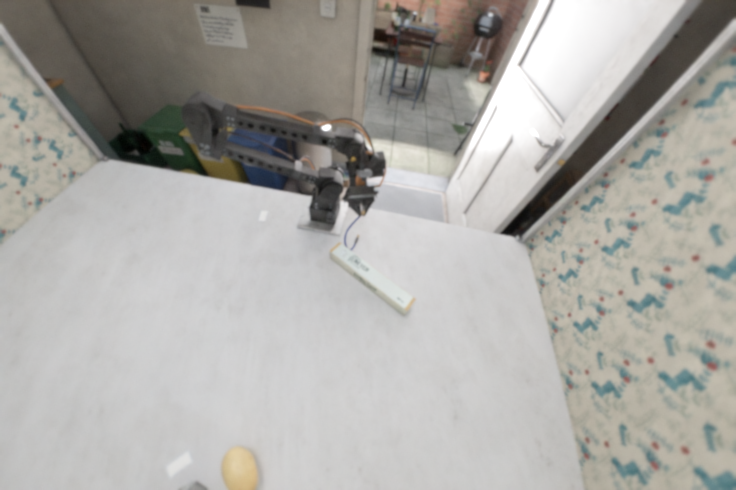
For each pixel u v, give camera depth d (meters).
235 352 0.606
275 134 0.600
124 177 0.923
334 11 1.248
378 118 2.882
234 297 0.690
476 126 1.817
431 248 0.867
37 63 1.338
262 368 0.592
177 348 0.595
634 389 0.458
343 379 0.597
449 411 0.577
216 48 1.482
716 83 0.395
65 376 0.524
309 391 0.574
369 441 0.527
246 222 0.852
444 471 0.506
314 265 0.779
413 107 3.088
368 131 2.681
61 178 0.839
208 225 0.828
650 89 1.294
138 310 0.637
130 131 2.004
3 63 0.607
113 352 0.570
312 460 0.497
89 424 0.480
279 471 0.480
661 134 0.494
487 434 0.554
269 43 1.429
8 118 0.652
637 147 0.547
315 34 1.364
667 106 0.480
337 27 1.323
